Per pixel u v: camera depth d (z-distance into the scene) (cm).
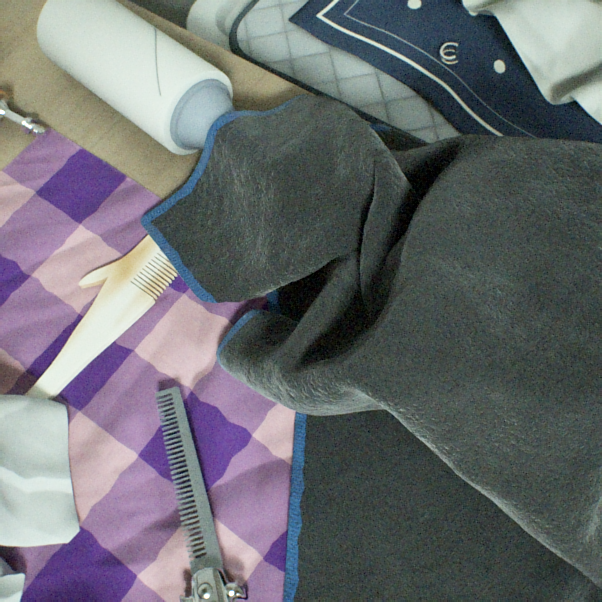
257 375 31.3
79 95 44.2
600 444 26.1
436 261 28.6
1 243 40.1
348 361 27.9
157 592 31.3
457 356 26.8
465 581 29.9
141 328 36.8
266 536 31.8
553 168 29.7
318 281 35.7
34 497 32.3
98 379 35.9
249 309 36.6
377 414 33.3
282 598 30.7
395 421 33.0
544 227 28.8
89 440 34.7
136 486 33.4
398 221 32.5
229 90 40.2
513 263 28.7
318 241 34.0
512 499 27.2
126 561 32.0
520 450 26.7
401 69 50.0
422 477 31.9
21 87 45.0
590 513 27.1
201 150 41.4
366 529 31.1
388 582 30.2
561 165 29.8
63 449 34.2
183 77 37.7
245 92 42.8
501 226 28.9
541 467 26.7
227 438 33.9
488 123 47.3
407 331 27.4
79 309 37.7
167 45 39.2
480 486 27.6
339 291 32.2
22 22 47.4
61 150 42.4
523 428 26.4
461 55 50.0
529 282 28.2
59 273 38.8
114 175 41.2
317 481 32.1
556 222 28.8
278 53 52.1
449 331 27.3
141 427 34.6
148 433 34.4
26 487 32.3
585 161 29.8
